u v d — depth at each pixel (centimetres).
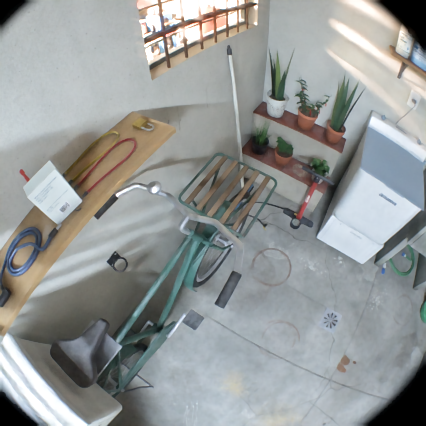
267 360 139.0
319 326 147.2
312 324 148.8
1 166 46.6
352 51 106.6
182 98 101.3
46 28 36.8
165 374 137.6
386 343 128.2
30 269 51.4
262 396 124.6
